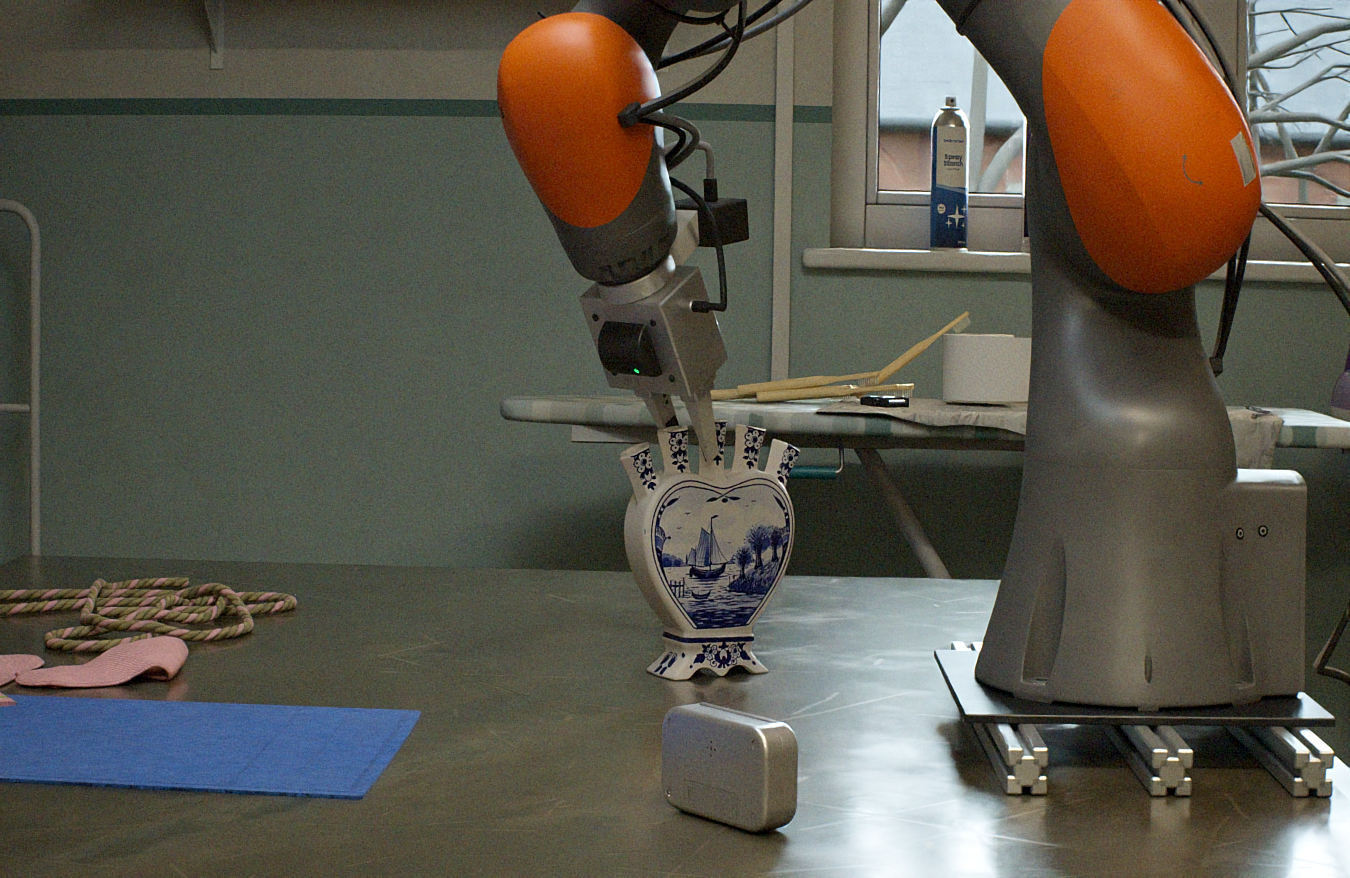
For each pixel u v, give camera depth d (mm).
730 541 2154
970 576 3554
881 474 3228
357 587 2651
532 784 1713
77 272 3549
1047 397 1889
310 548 3571
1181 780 1700
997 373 3208
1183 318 1918
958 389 3227
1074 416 1859
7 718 1866
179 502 3570
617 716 1966
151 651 2068
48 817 1564
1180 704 1808
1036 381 1912
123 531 3575
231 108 3527
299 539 3571
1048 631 1863
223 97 3526
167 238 3543
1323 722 1783
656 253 2035
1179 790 1700
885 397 3134
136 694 2000
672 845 1547
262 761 1747
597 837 1564
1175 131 1767
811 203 3520
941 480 3545
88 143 3535
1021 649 1862
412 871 1466
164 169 3536
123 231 3543
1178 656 1815
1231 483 1867
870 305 3529
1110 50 1781
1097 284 1903
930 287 3525
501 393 3549
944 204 3554
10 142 3537
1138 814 1648
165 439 3564
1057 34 1792
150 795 1640
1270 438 3040
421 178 3529
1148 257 1807
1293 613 1866
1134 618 1819
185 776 1689
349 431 3558
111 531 3576
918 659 2266
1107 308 1905
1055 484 1863
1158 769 1702
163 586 2605
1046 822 1624
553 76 1943
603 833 1575
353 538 3569
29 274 3551
